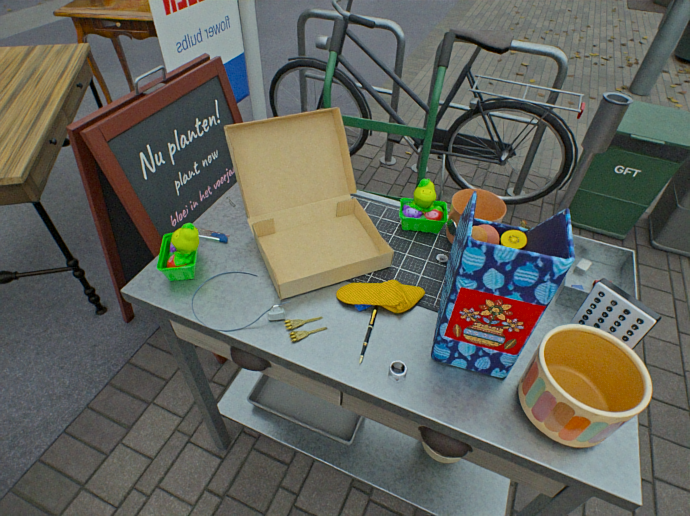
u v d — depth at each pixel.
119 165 1.214
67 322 1.878
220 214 1.083
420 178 1.465
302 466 1.481
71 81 1.863
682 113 2.087
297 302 0.889
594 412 0.598
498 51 1.825
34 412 1.589
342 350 0.810
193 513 1.372
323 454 1.316
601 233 2.380
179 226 1.452
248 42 2.059
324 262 0.966
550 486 0.764
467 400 0.745
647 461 1.525
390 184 2.686
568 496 0.762
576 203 2.328
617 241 2.357
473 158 2.327
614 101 1.657
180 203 1.442
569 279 0.956
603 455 0.685
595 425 0.618
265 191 1.023
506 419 0.723
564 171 2.203
